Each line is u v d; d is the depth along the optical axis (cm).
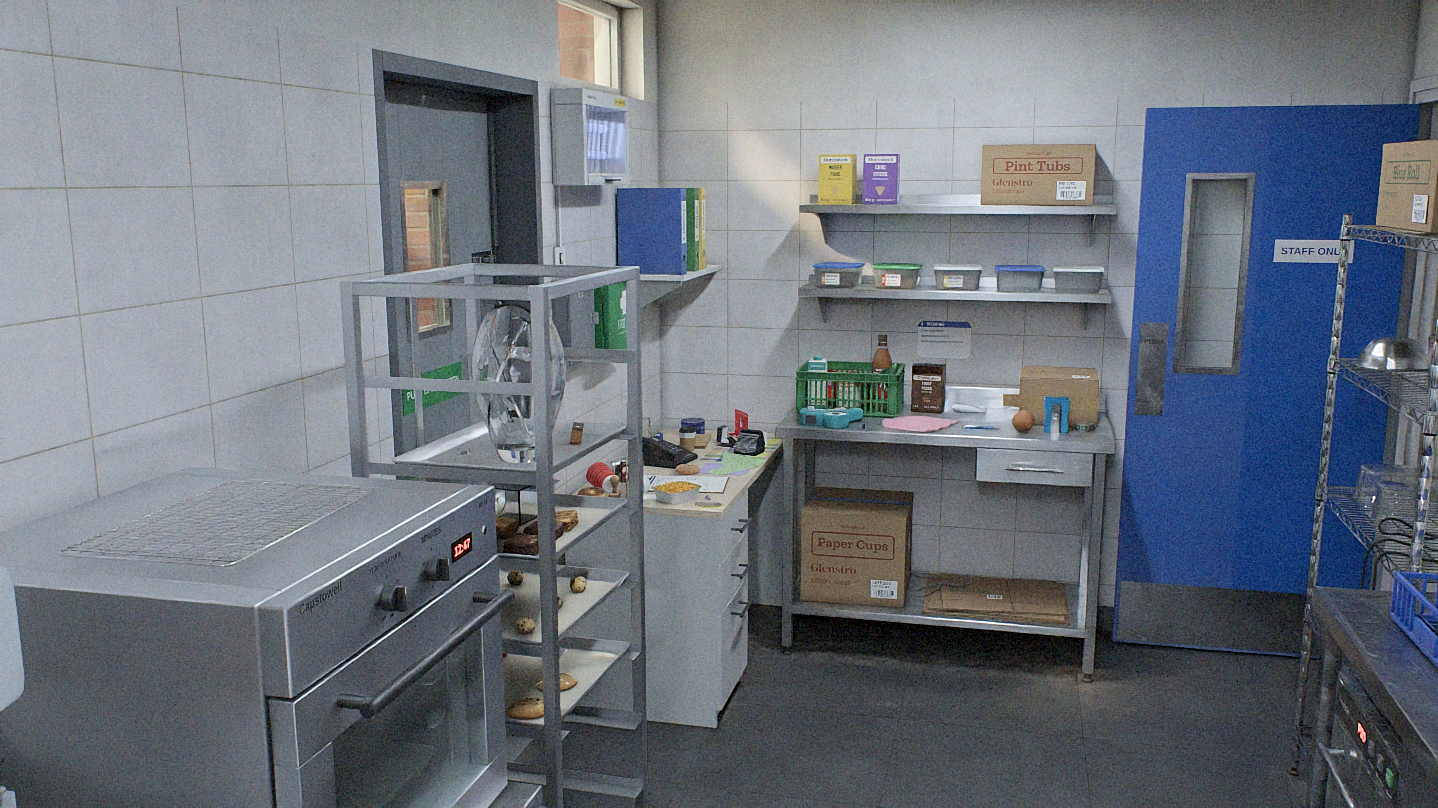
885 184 458.9
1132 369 452.5
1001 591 466.3
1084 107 453.0
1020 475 426.5
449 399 352.2
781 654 463.4
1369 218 423.8
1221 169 432.3
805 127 479.1
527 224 373.8
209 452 225.2
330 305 262.8
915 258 478.4
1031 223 465.3
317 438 260.1
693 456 455.6
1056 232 463.8
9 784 157.9
